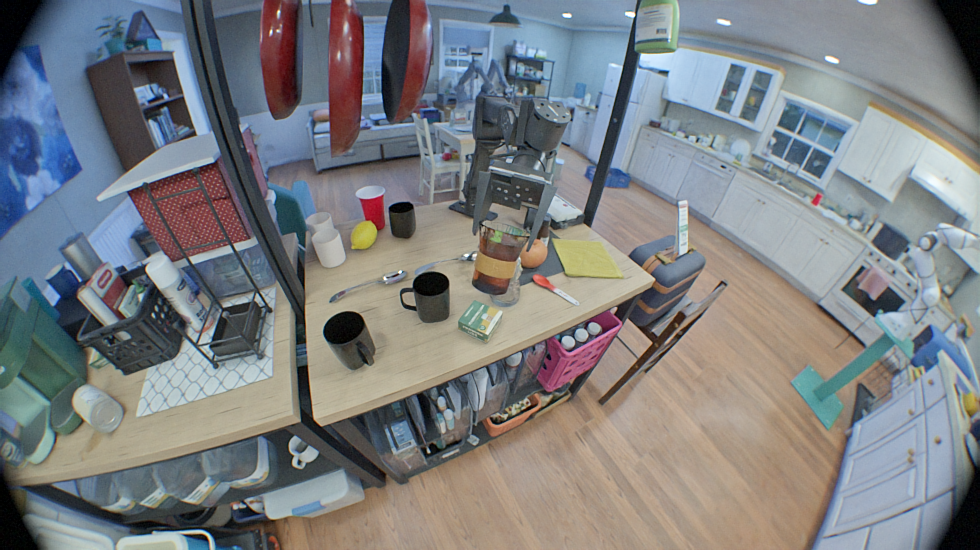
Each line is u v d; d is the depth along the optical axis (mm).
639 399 1426
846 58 1223
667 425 1303
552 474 1125
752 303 2126
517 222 1015
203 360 477
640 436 1262
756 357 1655
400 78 588
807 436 1155
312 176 3478
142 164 398
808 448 1095
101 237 917
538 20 4229
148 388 393
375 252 821
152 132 1187
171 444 334
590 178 4026
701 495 1008
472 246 878
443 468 1120
